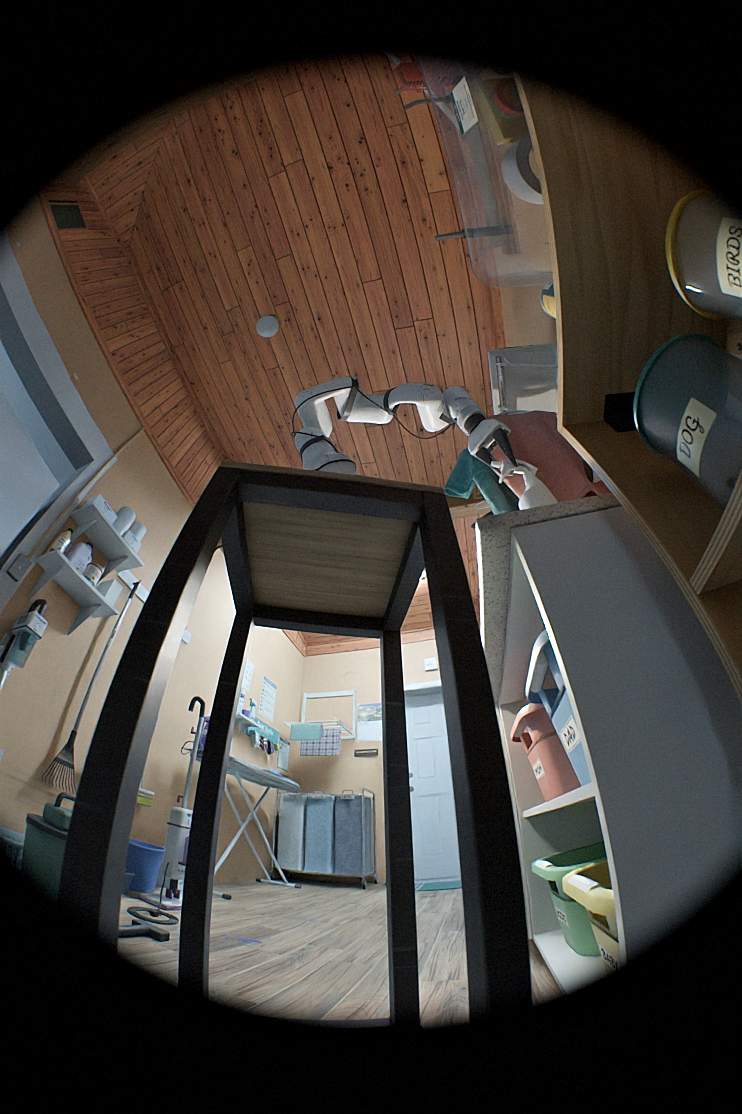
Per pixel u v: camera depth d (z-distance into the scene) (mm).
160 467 2243
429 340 2041
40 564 1188
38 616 1012
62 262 1171
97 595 1334
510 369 1274
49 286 1134
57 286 1192
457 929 858
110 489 1741
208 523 394
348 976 486
